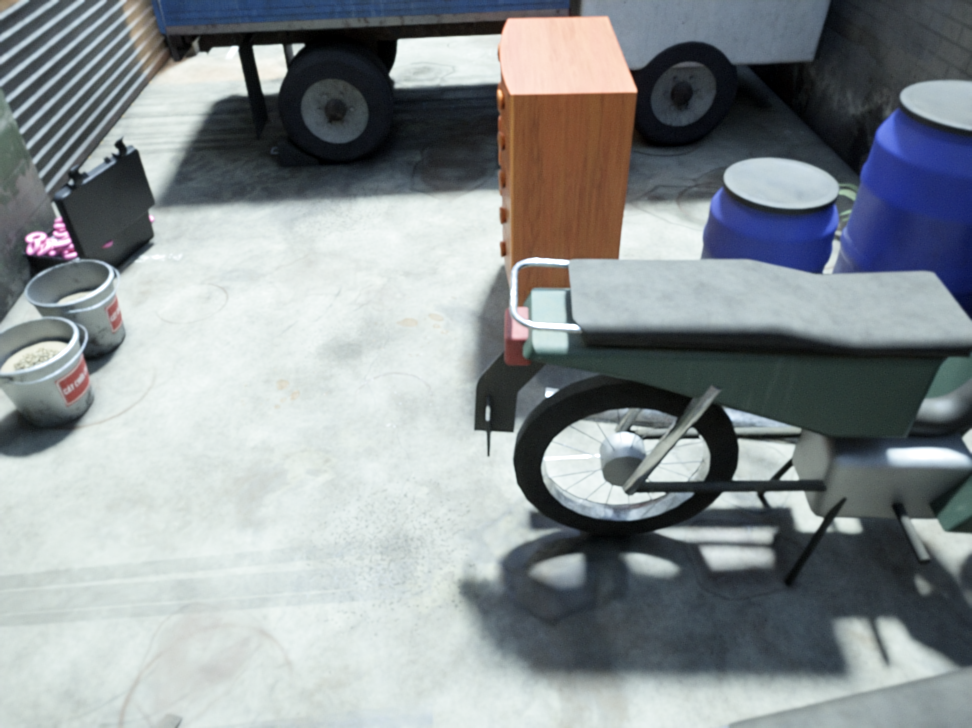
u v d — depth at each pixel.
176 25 3.482
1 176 3.007
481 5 3.505
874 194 2.488
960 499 1.727
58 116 3.853
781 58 3.778
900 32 3.326
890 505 1.806
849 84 3.769
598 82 2.152
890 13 3.391
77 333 2.436
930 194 2.332
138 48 4.940
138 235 3.336
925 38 3.157
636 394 1.713
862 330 1.500
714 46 3.718
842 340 1.480
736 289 1.554
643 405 1.737
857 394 1.572
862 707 0.883
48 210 3.343
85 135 4.155
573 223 2.355
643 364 1.544
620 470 1.869
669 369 1.550
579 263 1.647
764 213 2.275
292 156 3.953
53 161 3.780
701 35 3.681
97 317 2.671
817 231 2.284
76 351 2.429
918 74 3.217
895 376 1.537
